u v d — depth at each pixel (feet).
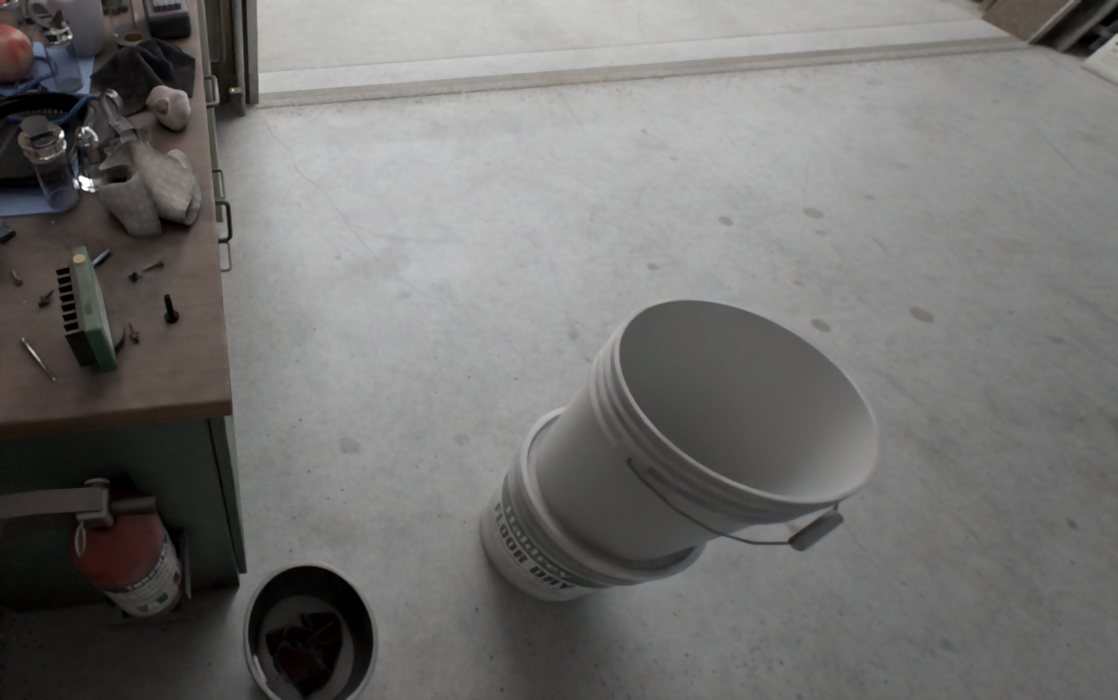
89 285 1.768
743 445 2.953
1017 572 4.106
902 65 8.410
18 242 2.303
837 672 3.750
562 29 9.291
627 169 7.028
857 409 2.403
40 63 3.175
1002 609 3.960
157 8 3.215
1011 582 4.066
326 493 4.561
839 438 2.451
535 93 8.126
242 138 7.581
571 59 8.694
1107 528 4.283
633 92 8.095
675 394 3.205
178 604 2.857
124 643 3.931
